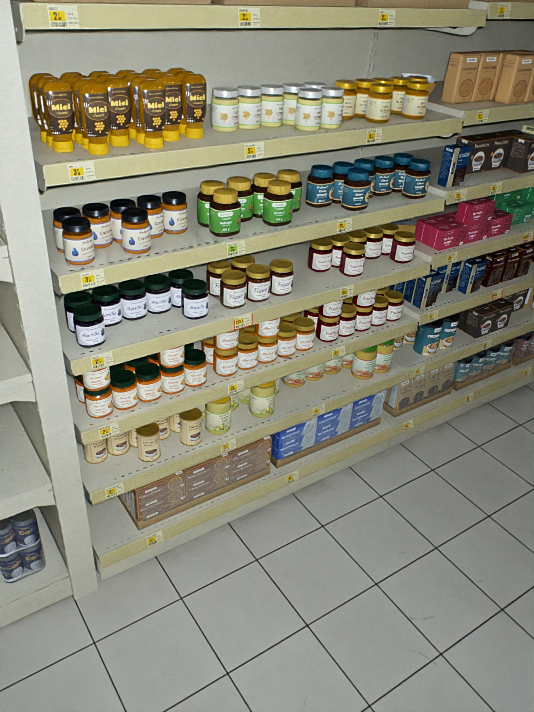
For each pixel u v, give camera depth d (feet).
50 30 5.218
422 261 7.319
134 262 5.048
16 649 6.109
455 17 5.665
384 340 7.507
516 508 8.076
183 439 6.692
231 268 6.359
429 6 5.592
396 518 7.819
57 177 4.354
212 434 6.891
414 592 6.912
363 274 6.927
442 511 7.961
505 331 9.211
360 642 6.370
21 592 6.172
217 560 7.132
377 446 8.730
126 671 5.984
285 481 7.774
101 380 5.574
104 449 6.393
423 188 6.734
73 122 4.523
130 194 6.354
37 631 6.280
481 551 7.449
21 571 6.238
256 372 6.566
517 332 9.337
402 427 8.770
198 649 6.212
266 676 6.017
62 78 4.641
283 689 5.919
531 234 8.204
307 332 6.867
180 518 7.078
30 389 5.101
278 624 6.492
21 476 5.747
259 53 6.388
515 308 9.728
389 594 6.873
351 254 6.786
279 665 6.117
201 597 6.713
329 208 6.380
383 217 6.437
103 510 7.116
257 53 6.375
